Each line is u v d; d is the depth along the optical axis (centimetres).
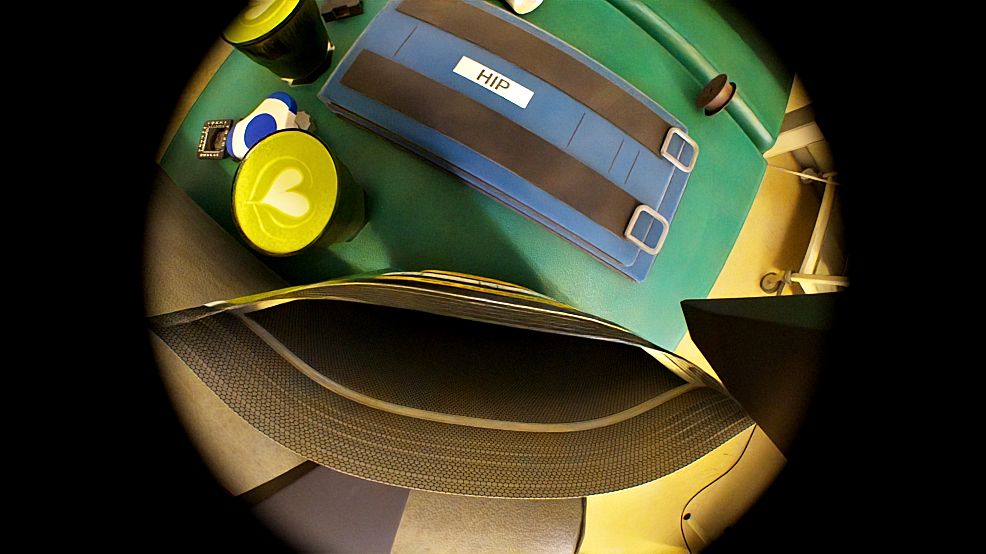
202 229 15.8
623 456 5.7
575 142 23.4
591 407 8.0
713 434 5.3
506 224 26.3
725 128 28.9
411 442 5.5
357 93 21.4
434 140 22.2
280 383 5.3
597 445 6.2
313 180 16.2
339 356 7.8
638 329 28.2
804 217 106.3
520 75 22.8
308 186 16.2
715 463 104.6
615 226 23.7
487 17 22.0
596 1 26.7
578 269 27.1
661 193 24.4
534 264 26.7
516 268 26.5
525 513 14.4
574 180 23.3
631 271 26.1
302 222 16.2
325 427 5.0
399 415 6.5
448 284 8.6
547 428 6.9
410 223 25.4
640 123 23.8
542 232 26.6
